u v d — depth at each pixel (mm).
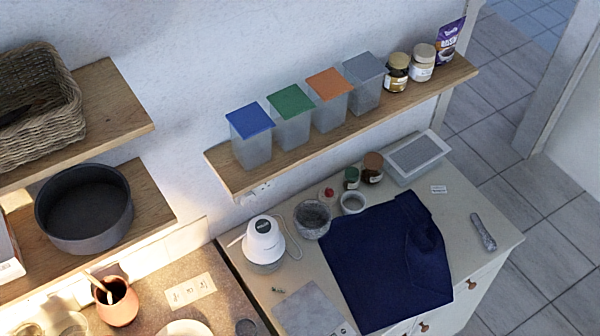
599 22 2650
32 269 1315
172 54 1357
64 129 1059
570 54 2854
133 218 1405
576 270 2992
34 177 1066
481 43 4045
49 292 1704
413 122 2288
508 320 2816
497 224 2086
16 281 1296
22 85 1149
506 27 4159
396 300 1891
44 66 1150
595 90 2966
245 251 1872
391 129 2223
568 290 2922
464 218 2097
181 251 1944
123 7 1198
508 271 2976
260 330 1822
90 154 1106
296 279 1931
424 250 2001
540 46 4044
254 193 1920
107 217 1402
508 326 2797
